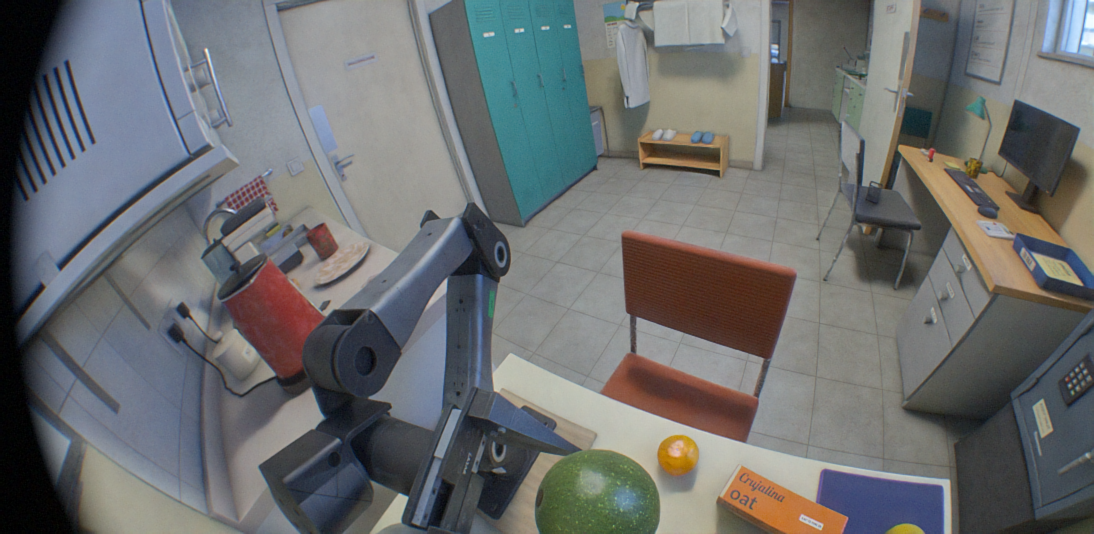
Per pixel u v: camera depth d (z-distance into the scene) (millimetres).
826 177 2832
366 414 174
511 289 1872
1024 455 458
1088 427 267
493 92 1852
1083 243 568
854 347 1324
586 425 475
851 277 1707
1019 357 648
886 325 1391
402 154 1783
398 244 1892
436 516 157
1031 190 855
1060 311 500
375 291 219
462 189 2353
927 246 1750
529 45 2004
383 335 202
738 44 2369
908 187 1614
